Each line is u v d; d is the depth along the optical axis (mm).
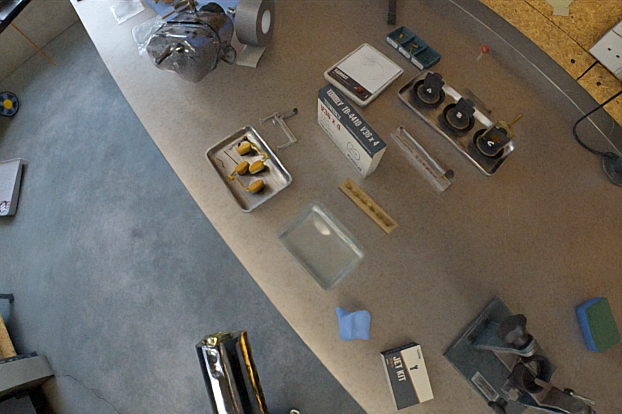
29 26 1725
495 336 384
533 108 581
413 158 537
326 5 675
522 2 524
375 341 447
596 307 417
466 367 417
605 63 433
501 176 531
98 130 1617
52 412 1117
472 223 503
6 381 936
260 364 1232
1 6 724
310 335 451
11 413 921
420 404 414
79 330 1260
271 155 532
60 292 1318
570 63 524
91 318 1282
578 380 407
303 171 537
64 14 1868
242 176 534
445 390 419
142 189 1491
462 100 510
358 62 595
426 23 657
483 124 561
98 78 1751
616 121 506
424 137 556
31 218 1447
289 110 577
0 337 1112
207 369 869
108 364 1214
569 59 521
